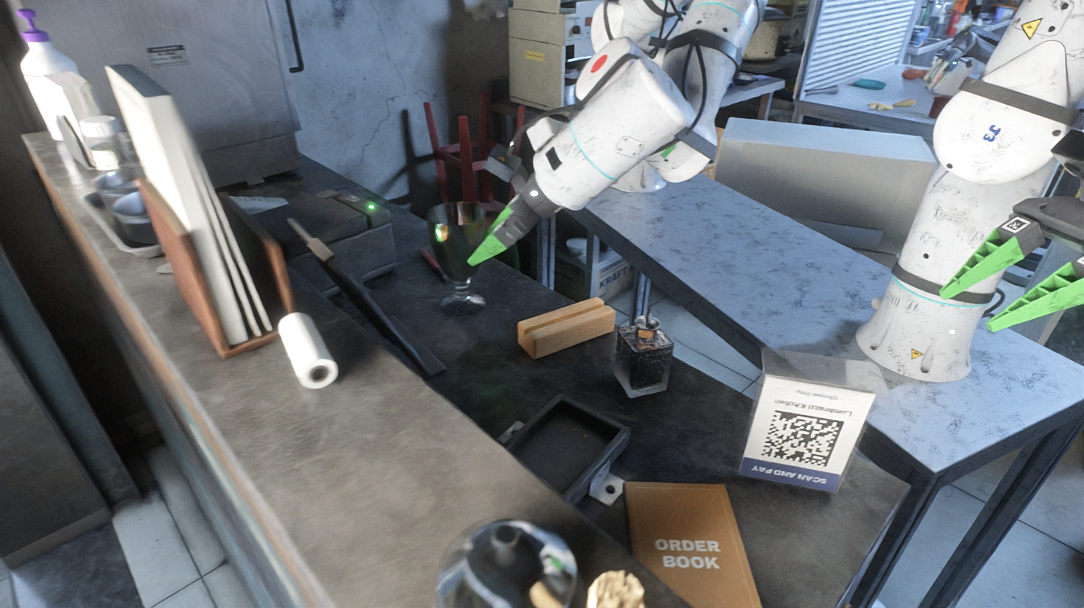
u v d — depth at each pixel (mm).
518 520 313
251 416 440
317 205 971
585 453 657
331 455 408
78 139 893
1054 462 924
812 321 968
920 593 1494
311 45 1806
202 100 1241
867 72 3383
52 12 1026
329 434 425
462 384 777
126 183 768
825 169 2206
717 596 517
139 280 611
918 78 3278
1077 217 509
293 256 880
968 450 726
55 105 917
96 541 1597
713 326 1027
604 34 1262
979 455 735
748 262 1142
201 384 471
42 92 962
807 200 2294
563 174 732
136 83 426
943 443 735
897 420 770
